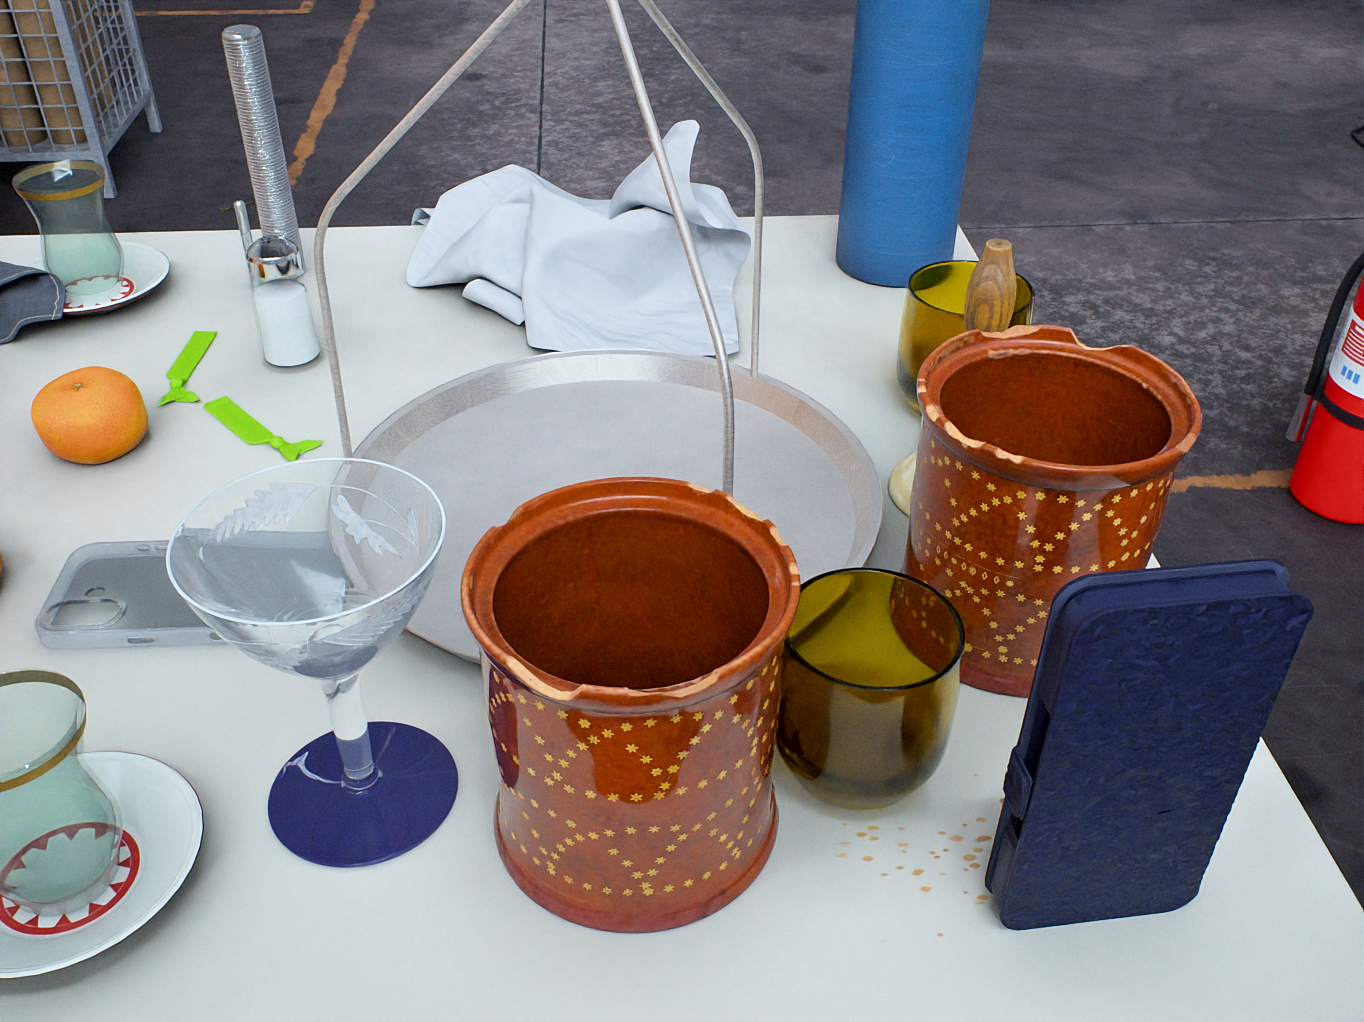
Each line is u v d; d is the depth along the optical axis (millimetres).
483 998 486
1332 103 3475
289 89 3500
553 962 498
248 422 802
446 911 517
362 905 519
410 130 3259
